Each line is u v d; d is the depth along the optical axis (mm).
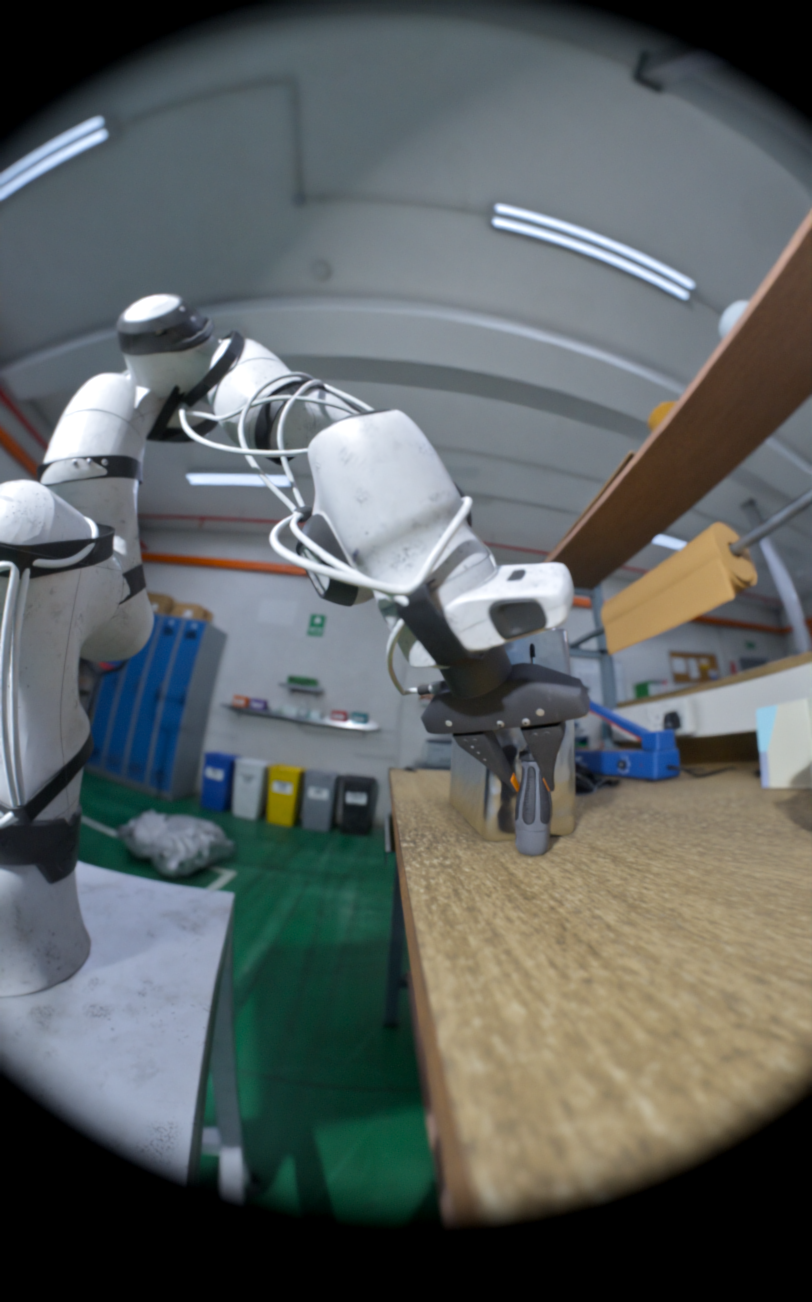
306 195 846
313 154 661
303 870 1536
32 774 124
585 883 161
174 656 2643
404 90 413
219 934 210
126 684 2452
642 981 63
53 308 974
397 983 571
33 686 135
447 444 2446
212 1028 111
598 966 79
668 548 3351
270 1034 401
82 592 168
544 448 2364
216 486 2964
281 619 3390
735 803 267
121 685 2438
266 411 276
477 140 610
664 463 576
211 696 2941
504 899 151
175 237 894
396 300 1379
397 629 191
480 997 71
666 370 1518
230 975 227
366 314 1310
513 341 1394
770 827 167
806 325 214
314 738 2941
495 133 570
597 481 2577
